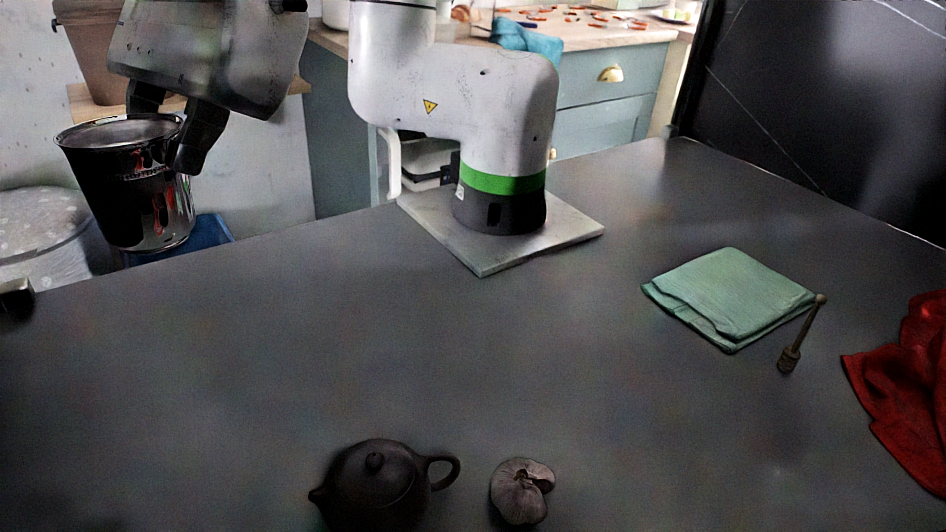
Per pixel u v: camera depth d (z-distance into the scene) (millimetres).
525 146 744
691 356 639
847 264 839
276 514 444
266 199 1533
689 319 692
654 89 1638
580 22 1534
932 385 579
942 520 473
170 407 526
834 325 706
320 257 759
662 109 1707
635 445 527
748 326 667
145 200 327
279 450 495
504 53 725
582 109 1490
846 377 624
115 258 1362
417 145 1517
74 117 970
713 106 1192
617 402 572
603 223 894
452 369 597
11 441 478
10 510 425
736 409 573
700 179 1072
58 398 523
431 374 588
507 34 1237
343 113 1234
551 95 724
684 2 1765
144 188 324
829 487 498
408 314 669
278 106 301
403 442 513
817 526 464
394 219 860
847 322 713
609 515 463
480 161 765
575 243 831
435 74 717
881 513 477
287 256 755
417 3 710
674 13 1673
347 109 1208
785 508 477
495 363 609
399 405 550
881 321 720
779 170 1110
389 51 719
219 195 1446
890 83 902
